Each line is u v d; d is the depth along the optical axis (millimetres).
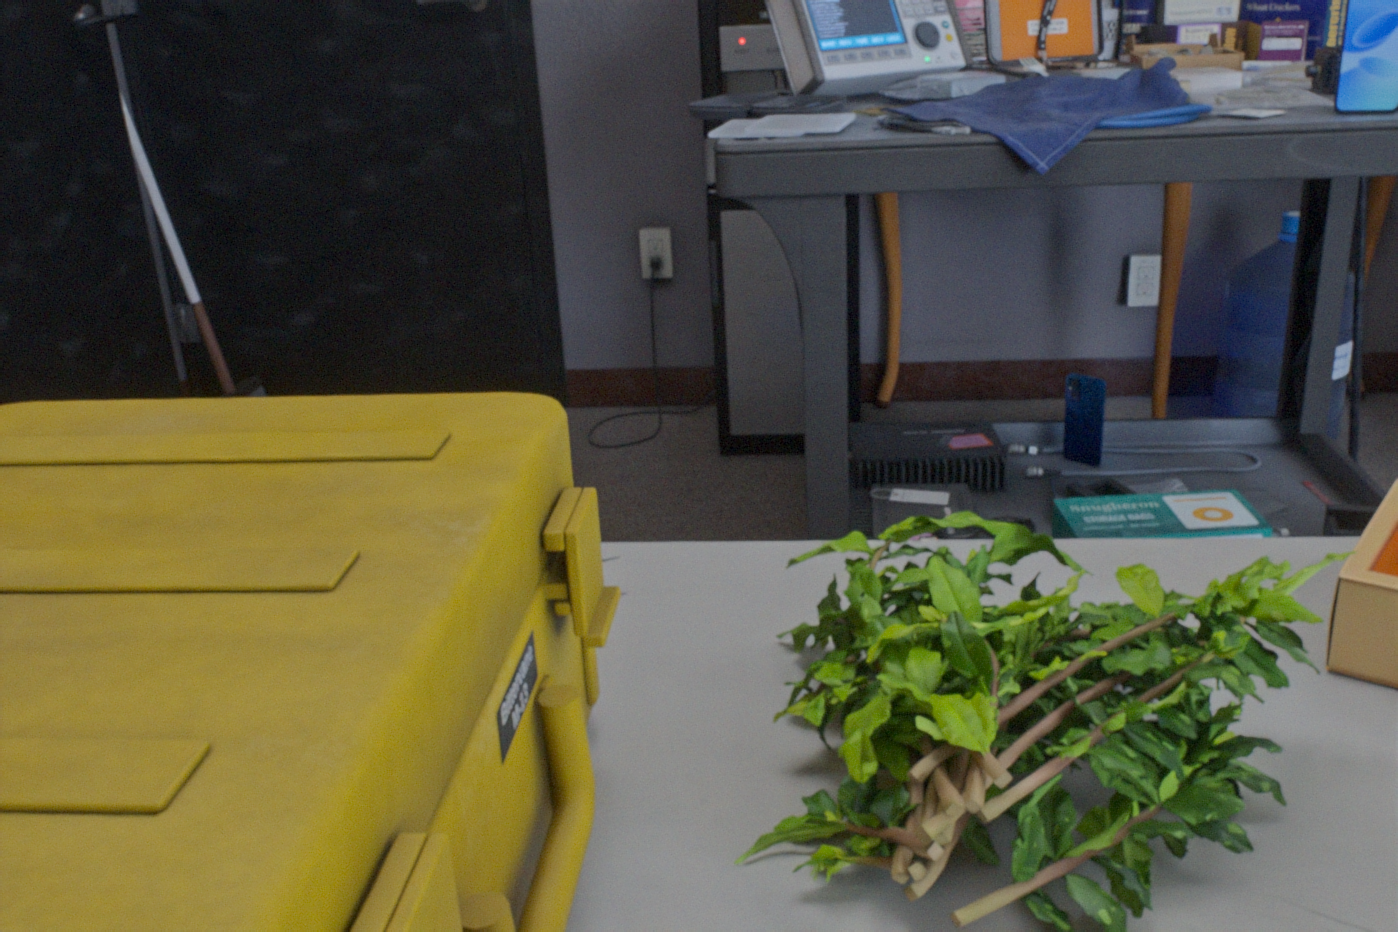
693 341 3237
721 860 482
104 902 251
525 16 2981
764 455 2947
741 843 490
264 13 3031
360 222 3195
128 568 386
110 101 2793
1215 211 3010
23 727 311
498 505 426
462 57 3028
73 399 2683
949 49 2069
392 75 3057
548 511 484
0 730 310
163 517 428
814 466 1816
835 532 1850
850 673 517
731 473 2856
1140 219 3032
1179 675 455
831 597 558
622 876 476
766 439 2910
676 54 2988
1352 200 2129
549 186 3126
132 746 296
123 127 2839
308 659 335
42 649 347
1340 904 444
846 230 2722
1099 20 2144
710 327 3220
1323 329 2211
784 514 2636
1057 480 2259
